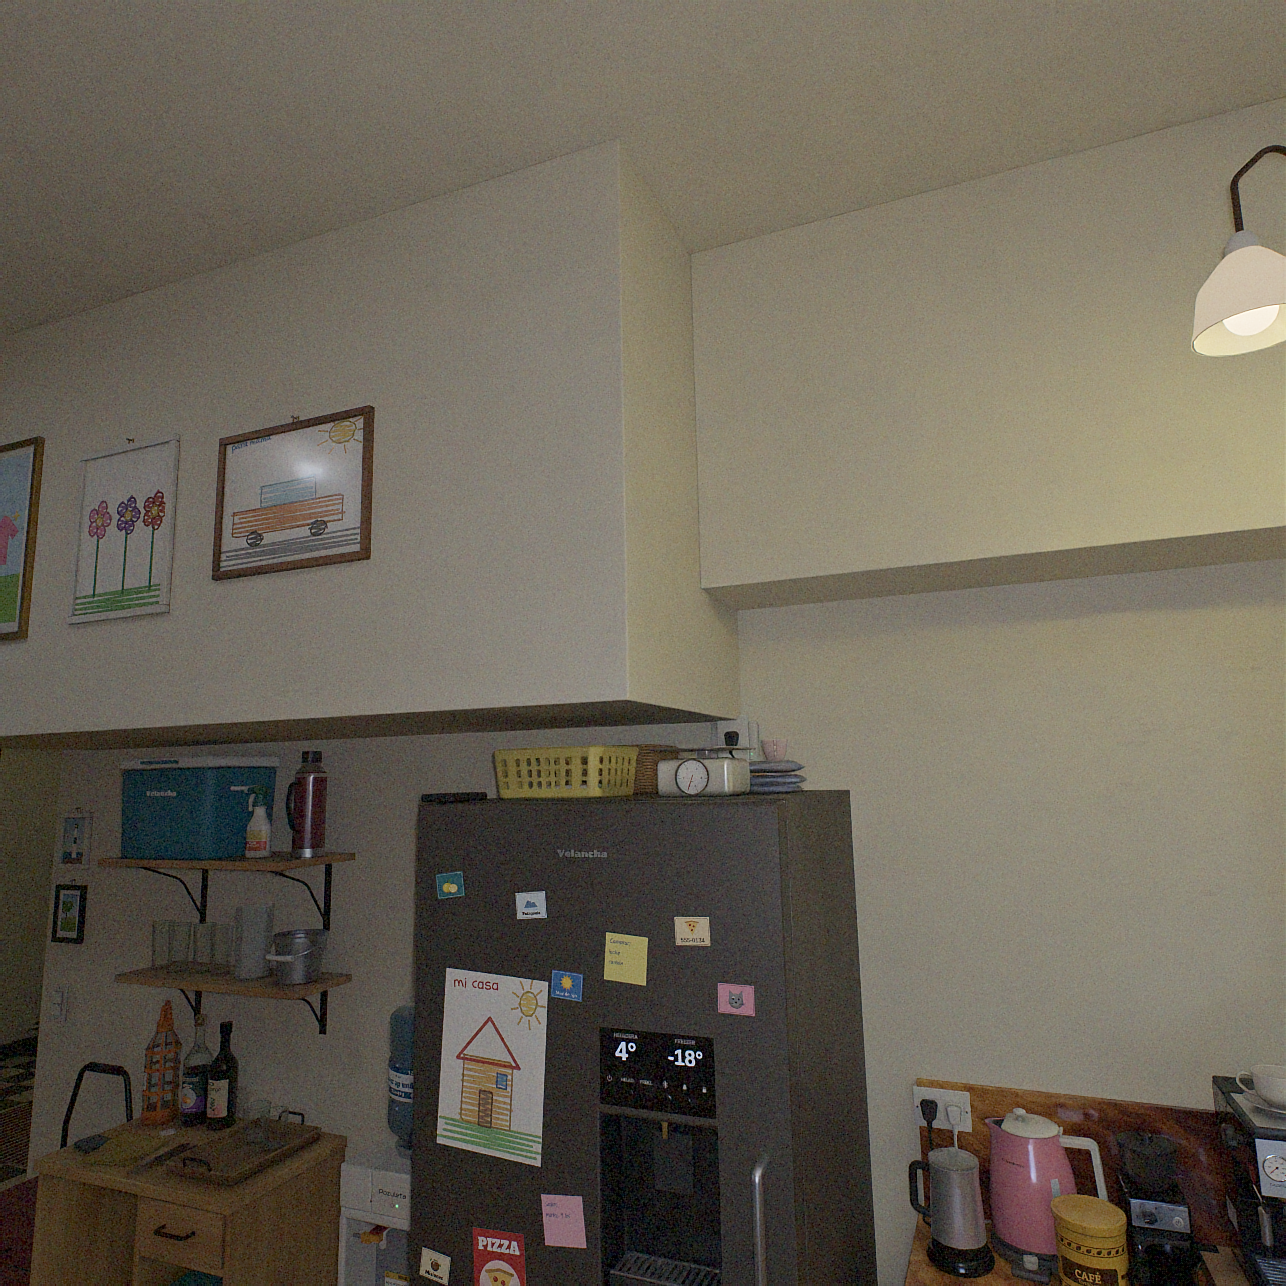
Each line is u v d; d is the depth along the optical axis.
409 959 2.471
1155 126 1.704
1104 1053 1.797
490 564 1.680
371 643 1.766
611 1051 1.422
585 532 1.608
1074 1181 1.679
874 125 1.684
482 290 1.776
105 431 2.178
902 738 2.033
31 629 2.186
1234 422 1.595
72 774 3.115
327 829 2.645
